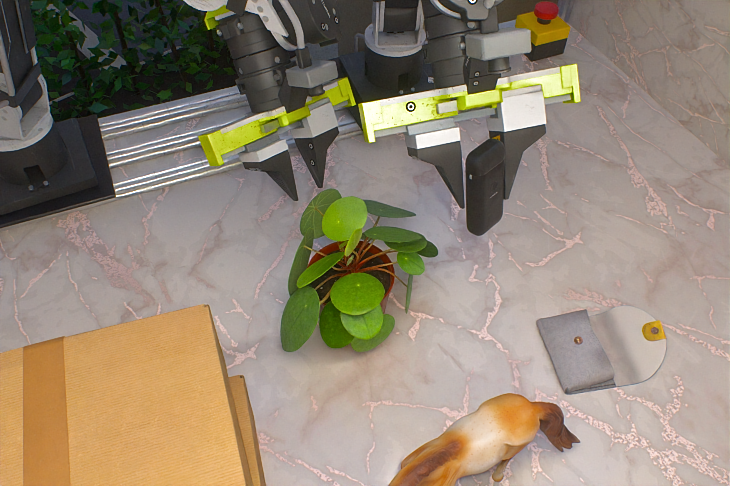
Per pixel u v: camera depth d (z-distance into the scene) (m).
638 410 0.708
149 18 1.559
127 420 0.465
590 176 0.943
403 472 0.512
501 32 0.443
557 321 0.750
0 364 0.491
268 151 0.655
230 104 1.029
